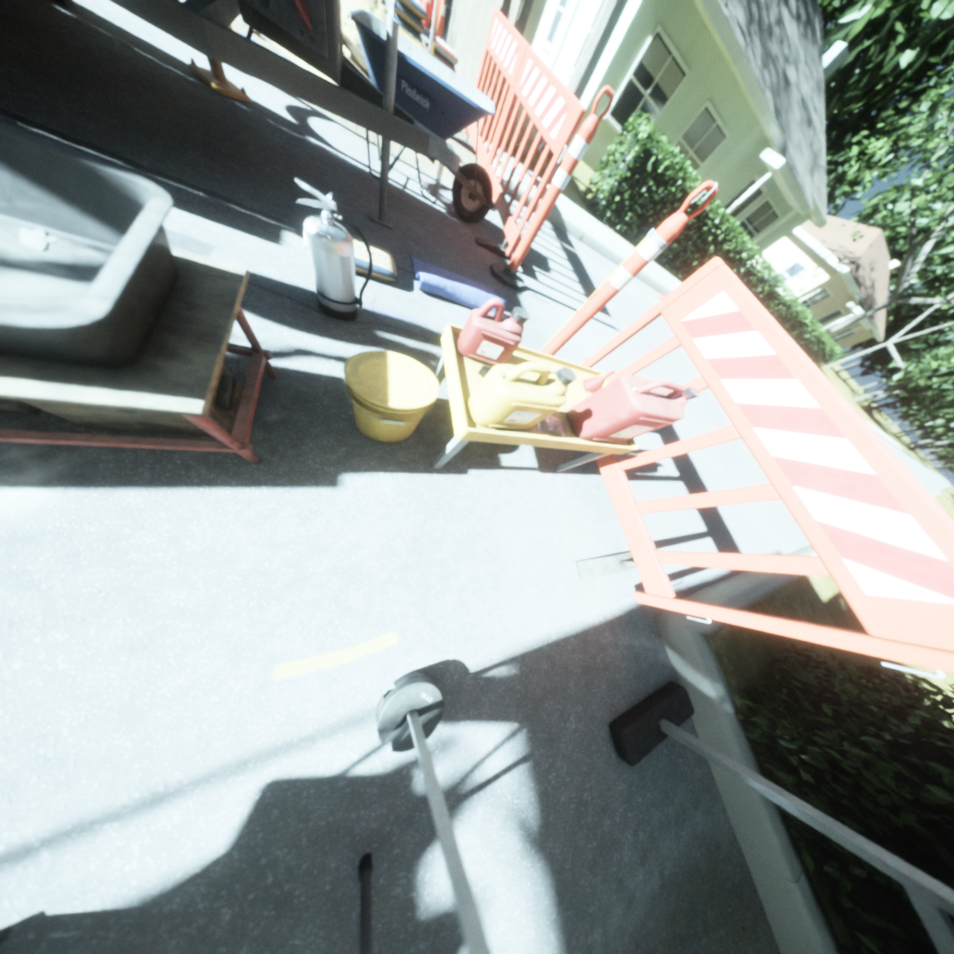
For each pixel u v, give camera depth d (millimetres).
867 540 670
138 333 442
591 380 1148
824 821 661
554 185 1658
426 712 714
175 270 529
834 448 719
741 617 889
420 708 712
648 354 1202
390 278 1477
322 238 909
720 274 956
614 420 834
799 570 777
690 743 924
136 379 443
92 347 377
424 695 727
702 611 991
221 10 1044
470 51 3842
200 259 588
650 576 1173
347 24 2127
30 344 355
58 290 442
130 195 452
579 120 1541
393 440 1067
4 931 415
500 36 2442
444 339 892
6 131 378
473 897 336
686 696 1137
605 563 1286
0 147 389
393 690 720
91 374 419
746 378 887
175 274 531
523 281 2307
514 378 611
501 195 2381
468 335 790
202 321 532
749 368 880
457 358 858
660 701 1087
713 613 959
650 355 1194
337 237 922
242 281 612
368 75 2310
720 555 950
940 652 584
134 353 439
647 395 794
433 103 1631
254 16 975
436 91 1583
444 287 1611
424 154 1478
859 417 687
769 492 837
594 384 1142
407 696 710
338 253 960
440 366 1037
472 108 1643
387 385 775
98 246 500
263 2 937
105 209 462
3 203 437
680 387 781
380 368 790
